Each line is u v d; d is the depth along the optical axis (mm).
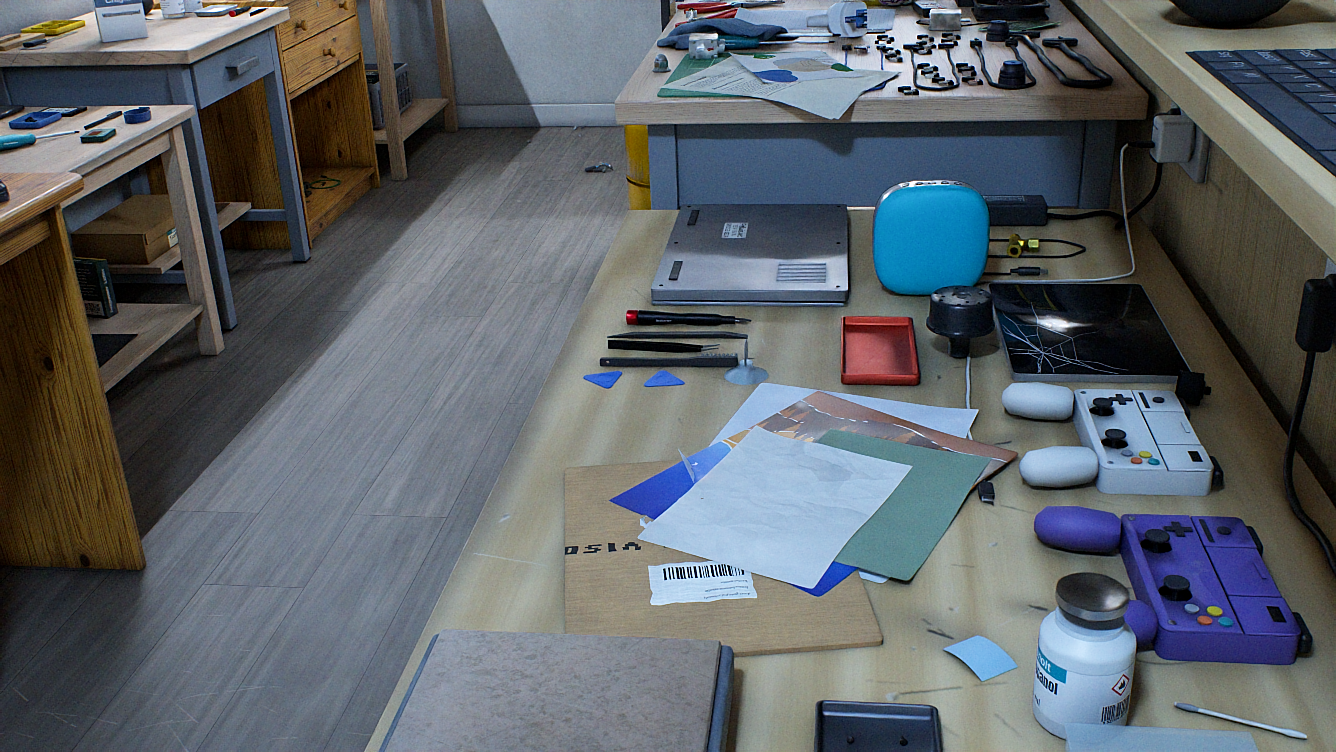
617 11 5155
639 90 1857
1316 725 798
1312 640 874
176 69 3172
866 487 1078
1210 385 1234
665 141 1850
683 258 1561
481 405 2979
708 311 1456
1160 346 1302
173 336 3438
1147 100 1717
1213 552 932
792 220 1677
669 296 1472
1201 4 727
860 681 854
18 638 2218
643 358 1324
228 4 3760
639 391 1273
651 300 1494
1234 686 835
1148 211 1752
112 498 2338
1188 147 1491
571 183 4598
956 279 1449
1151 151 1524
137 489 2681
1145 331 1337
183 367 3247
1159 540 933
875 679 856
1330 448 1099
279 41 3798
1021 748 790
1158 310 1406
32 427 2296
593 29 5196
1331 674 842
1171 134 1487
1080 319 1373
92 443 2294
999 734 802
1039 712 805
